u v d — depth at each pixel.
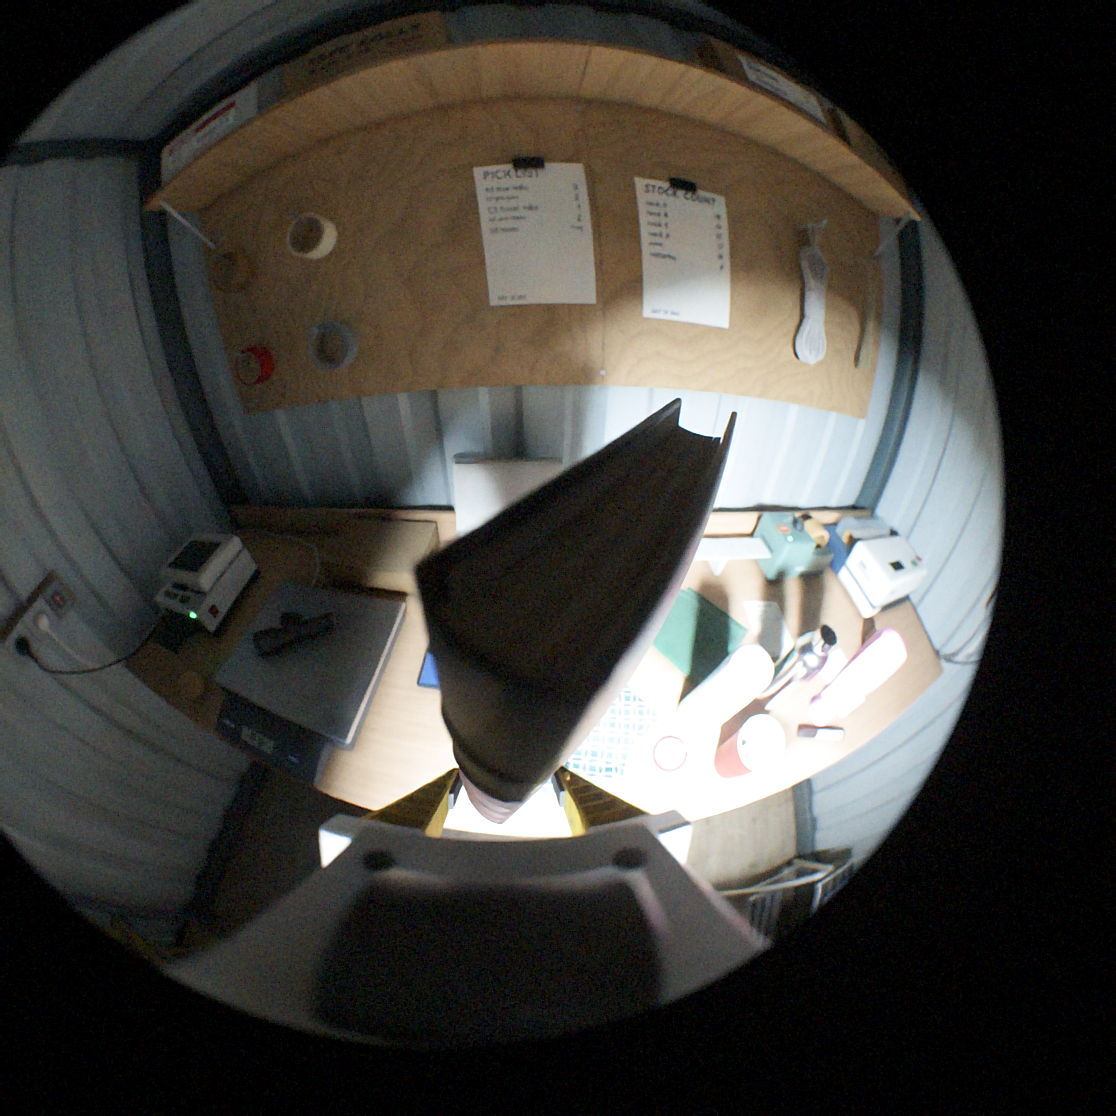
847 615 0.334
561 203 0.414
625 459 0.088
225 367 0.773
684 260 0.409
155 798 0.441
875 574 0.279
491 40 0.133
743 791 0.205
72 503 0.448
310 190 0.457
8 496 0.266
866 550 0.325
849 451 0.470
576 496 0.072
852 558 0.369
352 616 0.586
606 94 0.224
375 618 0.578
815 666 0.204
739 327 0.441
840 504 0.547
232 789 0.758
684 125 0.222
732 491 0.656
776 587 0.491
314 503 0.990
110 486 0.565
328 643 0.534
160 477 0.740
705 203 0.320
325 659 0.504
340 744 0.386
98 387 0.499
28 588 0.296
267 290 0.604
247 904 0.363
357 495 0.920
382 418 0.762
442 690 0.052
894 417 0.306
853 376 0.352
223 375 0.783
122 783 0.362
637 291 0.477
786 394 0.470
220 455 0.925
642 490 0.082
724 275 0.394
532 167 0.375
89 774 0.270
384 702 0.480
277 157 0.388
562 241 0.458
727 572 0.575
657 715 0.376
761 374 0.474
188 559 0.635
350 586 0.723
